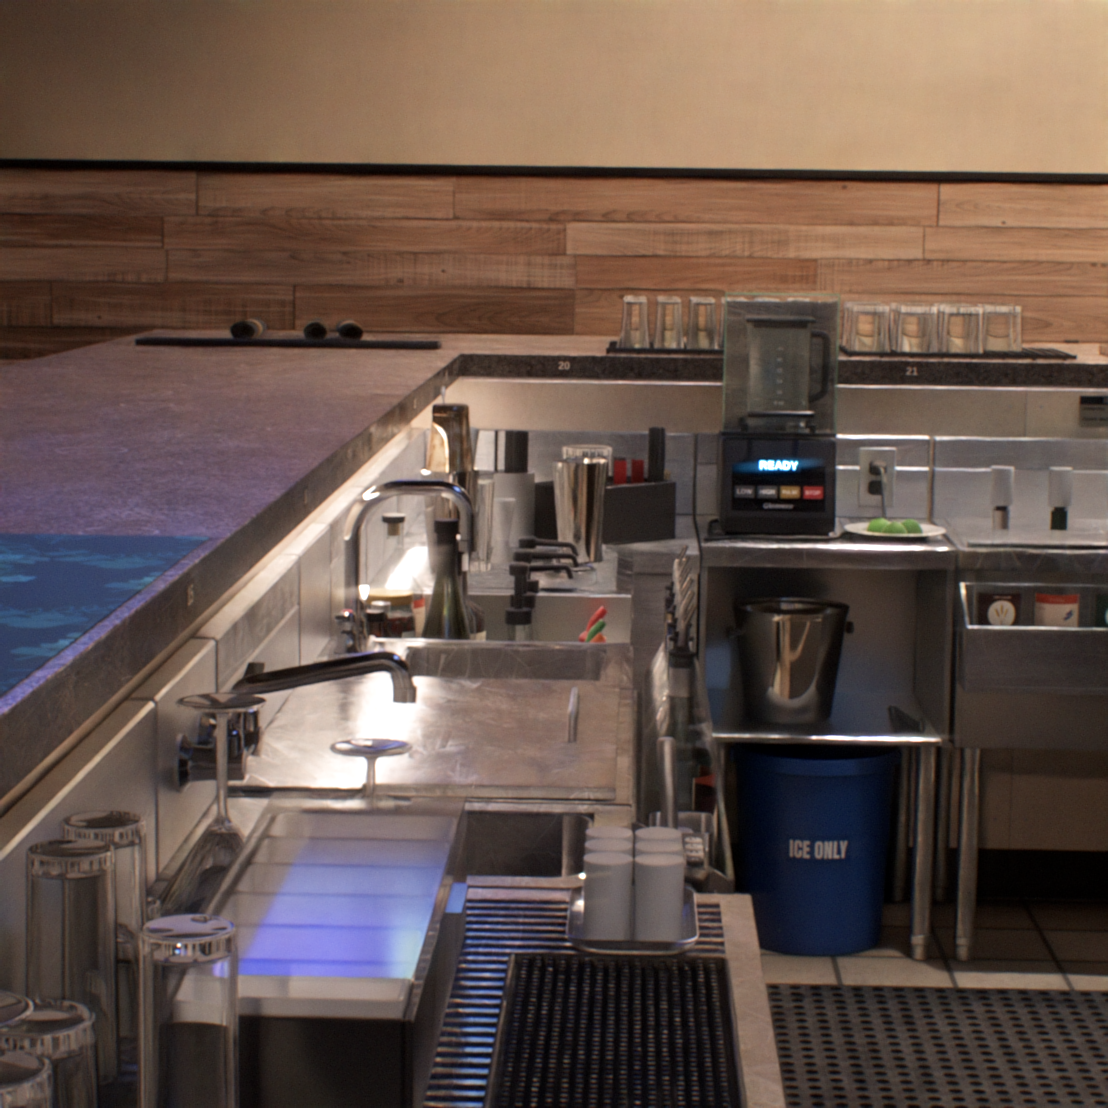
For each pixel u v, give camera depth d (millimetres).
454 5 6515
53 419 3255
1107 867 5048
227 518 2244
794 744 4863
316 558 3293
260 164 6558
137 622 1738
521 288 6593
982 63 6493
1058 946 4726
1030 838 5045
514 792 2541
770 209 6548
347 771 2626
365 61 6541
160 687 2251
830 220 6547
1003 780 5032
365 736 2802
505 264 6585
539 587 3823
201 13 6537
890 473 4923
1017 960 4633
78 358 4559
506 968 1921
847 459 4928
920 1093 3900
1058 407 4931
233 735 2297
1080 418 4932
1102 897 5056
